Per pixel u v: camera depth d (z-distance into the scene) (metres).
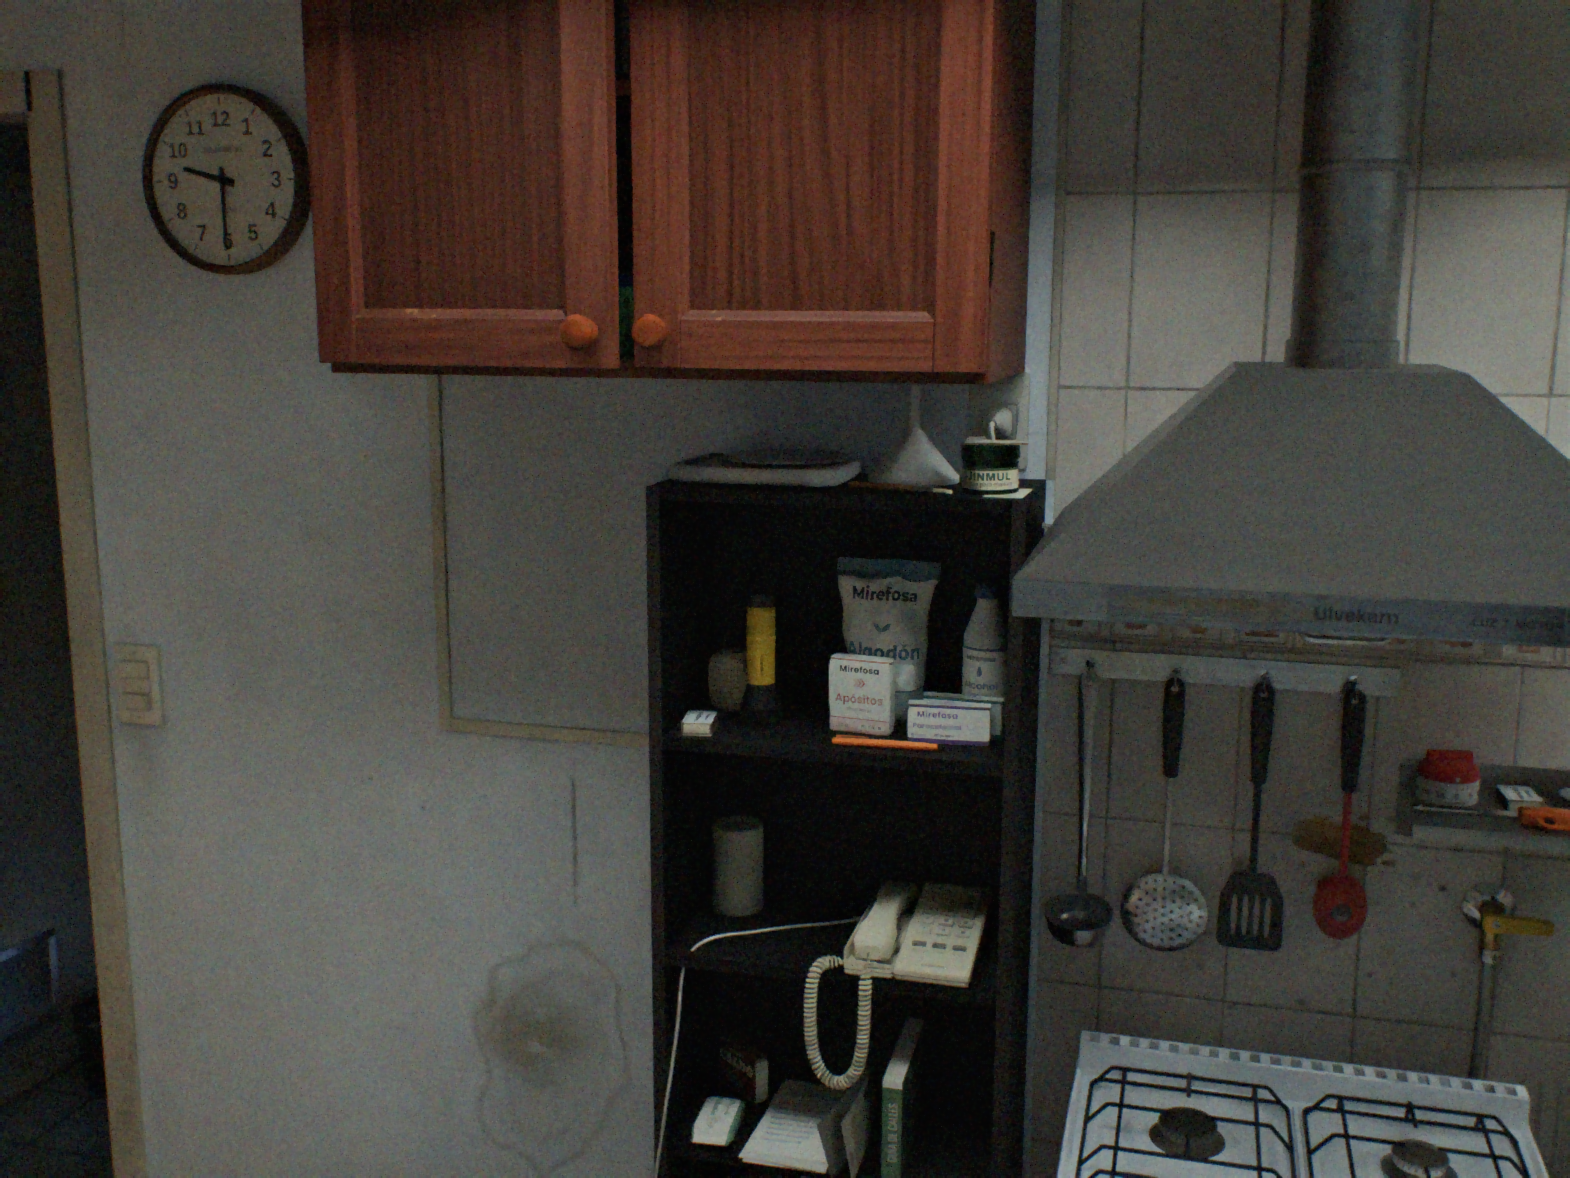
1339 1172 1.654
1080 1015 1.972
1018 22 1.626
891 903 1.892
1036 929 1.969
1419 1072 1.869
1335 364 1.595
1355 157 1.559
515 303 1.620
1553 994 1.811
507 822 2.148
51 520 3.407
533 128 1.578
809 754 1.785
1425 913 1.834
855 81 1.517
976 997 1.782
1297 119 1.721
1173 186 1.768
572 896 2.141
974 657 1.852
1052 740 1.919
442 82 1.609
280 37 2.033
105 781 2.310
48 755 3.441
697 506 1.916
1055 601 1.396
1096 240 1.801
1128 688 1.882
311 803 2.229
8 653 3.317
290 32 2.028
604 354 1.581
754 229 1.570
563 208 1.573
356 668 2.169
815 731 1.854
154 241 2.137
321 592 2.163
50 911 3.476
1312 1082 1.792
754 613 1.861
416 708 2.155
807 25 1.520
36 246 3.319
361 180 1.668
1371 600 1.323
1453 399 1.482
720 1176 2.147
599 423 2.008
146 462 2.203
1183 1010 1.934
